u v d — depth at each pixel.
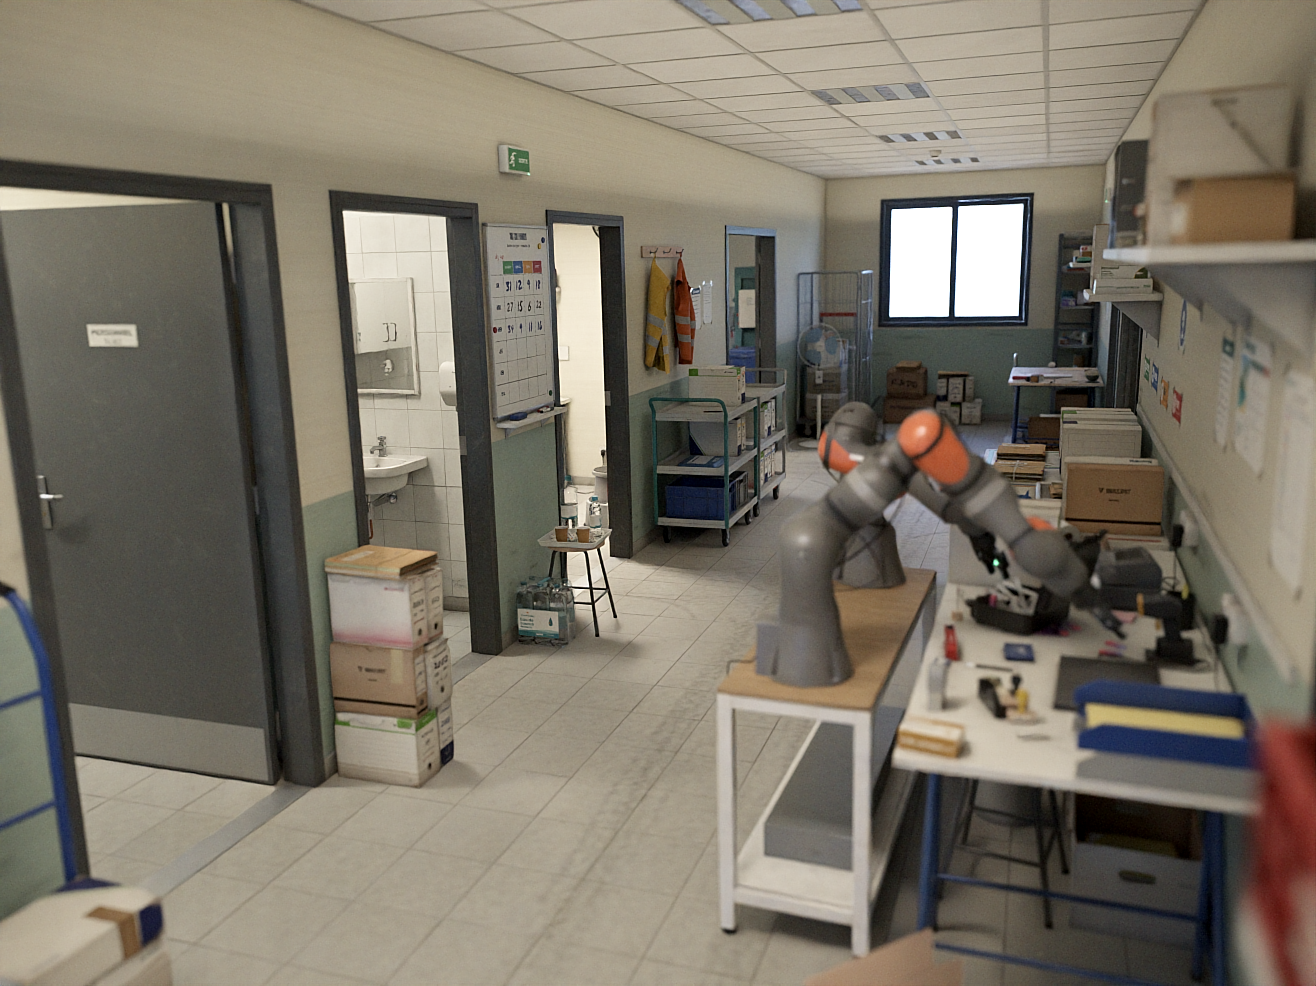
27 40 2.742
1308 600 2.085
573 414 9.117
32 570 2.800
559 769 4.040
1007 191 11.724
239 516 3.777
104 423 3.893
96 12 2.931
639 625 5.619
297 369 3.759
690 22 4.114
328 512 3.955
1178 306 4.365
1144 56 5.132
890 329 12.408
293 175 3.698
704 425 7.488
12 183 2.703
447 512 5.825
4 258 2.690
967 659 2.999
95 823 3.746
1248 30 3.102
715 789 3.859
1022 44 4.735
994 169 11.655
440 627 4.012
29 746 2.831
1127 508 4.217
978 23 4.281
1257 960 0.858
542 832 3.596
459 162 4.720
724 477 6.920
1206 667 2.899
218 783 4.006
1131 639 3.129
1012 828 3.559
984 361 12.138
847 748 3.587
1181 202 2.229
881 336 12.455
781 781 3.906
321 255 3.856
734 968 2.889
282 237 3.658
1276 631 2.342
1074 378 9.519
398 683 3.871
